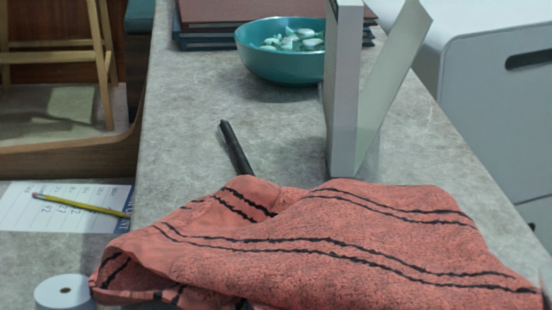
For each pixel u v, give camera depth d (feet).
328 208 1.698
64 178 4.420
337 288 1.485
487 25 5.949
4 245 3.806
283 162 2.257
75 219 4.026
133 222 1.955
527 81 6.211
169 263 1.618
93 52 11.338
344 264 1.527
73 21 13.014
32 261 3.688
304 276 1.518
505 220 1.986
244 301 1.557
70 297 3.090
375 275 1.492
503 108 6.193
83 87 13.197
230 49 3.132
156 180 2.150
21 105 12.476
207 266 1.594
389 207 1.729
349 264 1.524
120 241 1.669
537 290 1.451
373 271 1.502
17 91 12.999
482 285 1.436
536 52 6.210
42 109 12.345
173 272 1.605
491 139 6.249
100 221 4.011
